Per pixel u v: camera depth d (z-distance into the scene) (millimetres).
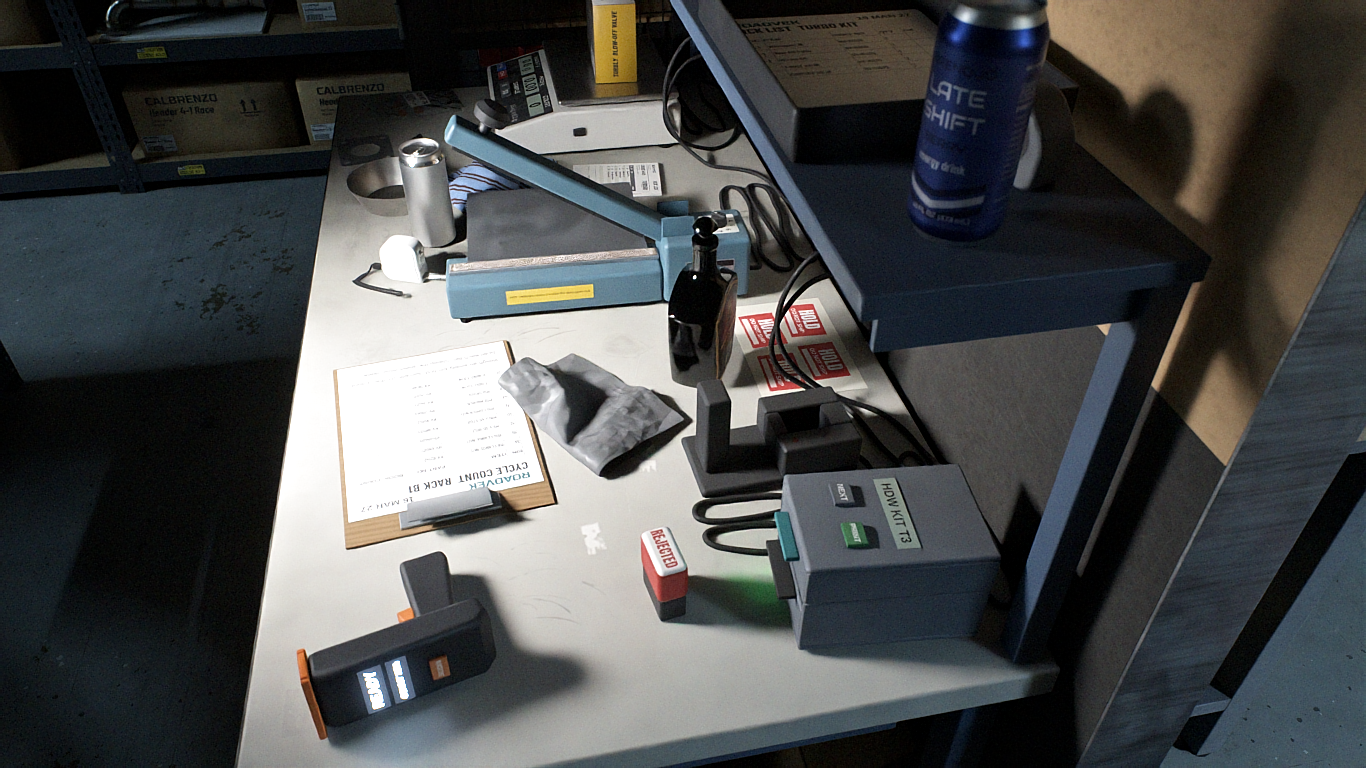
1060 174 726
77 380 2663
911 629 945
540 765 859
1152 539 800
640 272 1365
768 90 789
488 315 1364
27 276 3052
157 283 3033
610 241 1413
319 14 3280
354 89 3453
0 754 1821
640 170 1720
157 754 1824
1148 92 739
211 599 2100
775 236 1552
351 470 1133
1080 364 871
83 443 2471
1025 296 644
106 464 2414
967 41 577
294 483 1121
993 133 604
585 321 1375
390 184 1673
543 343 1334
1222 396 700
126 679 1946
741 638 964
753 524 1074
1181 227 721
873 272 638
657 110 1741
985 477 1078
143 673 1957
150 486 2358
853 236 673
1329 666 2010
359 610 985
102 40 3169
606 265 1375
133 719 1879
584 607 991
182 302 2956
